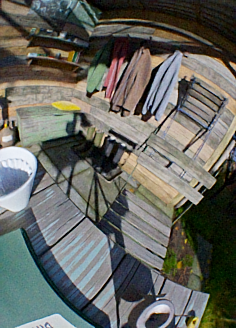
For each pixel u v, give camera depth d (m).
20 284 0.054
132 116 1.188
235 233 1.155
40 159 1.145
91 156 1.525
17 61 0.577
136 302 0.093
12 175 0.153
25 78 0.853
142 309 0.063
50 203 0.180
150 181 1.341
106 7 0.459
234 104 0.491
